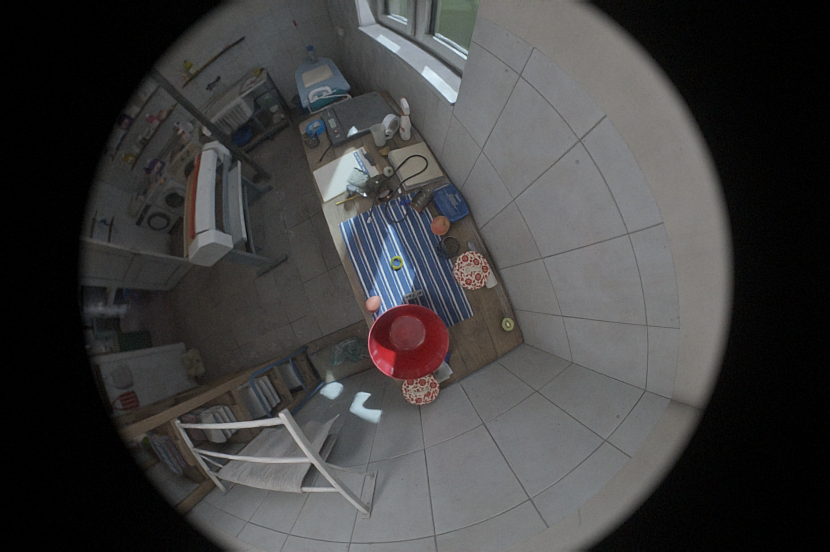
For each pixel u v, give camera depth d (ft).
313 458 0.844
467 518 0.581
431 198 2.470
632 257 0.685
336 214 2.757
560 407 1.147
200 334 5.405
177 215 5.334
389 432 1.969
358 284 2.667
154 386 2.650
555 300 1.657
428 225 2.736
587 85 0.428
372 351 2.142
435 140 2.598
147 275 3.517
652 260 0.534
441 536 0.487
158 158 3.065
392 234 2.685
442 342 2.250
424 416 2.077
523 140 1.183
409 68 1.879
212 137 3.819
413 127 2.910
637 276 0.673
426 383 2.186
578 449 0.659
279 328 5.487
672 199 0.299
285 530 0.493
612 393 0.842
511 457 0.961
